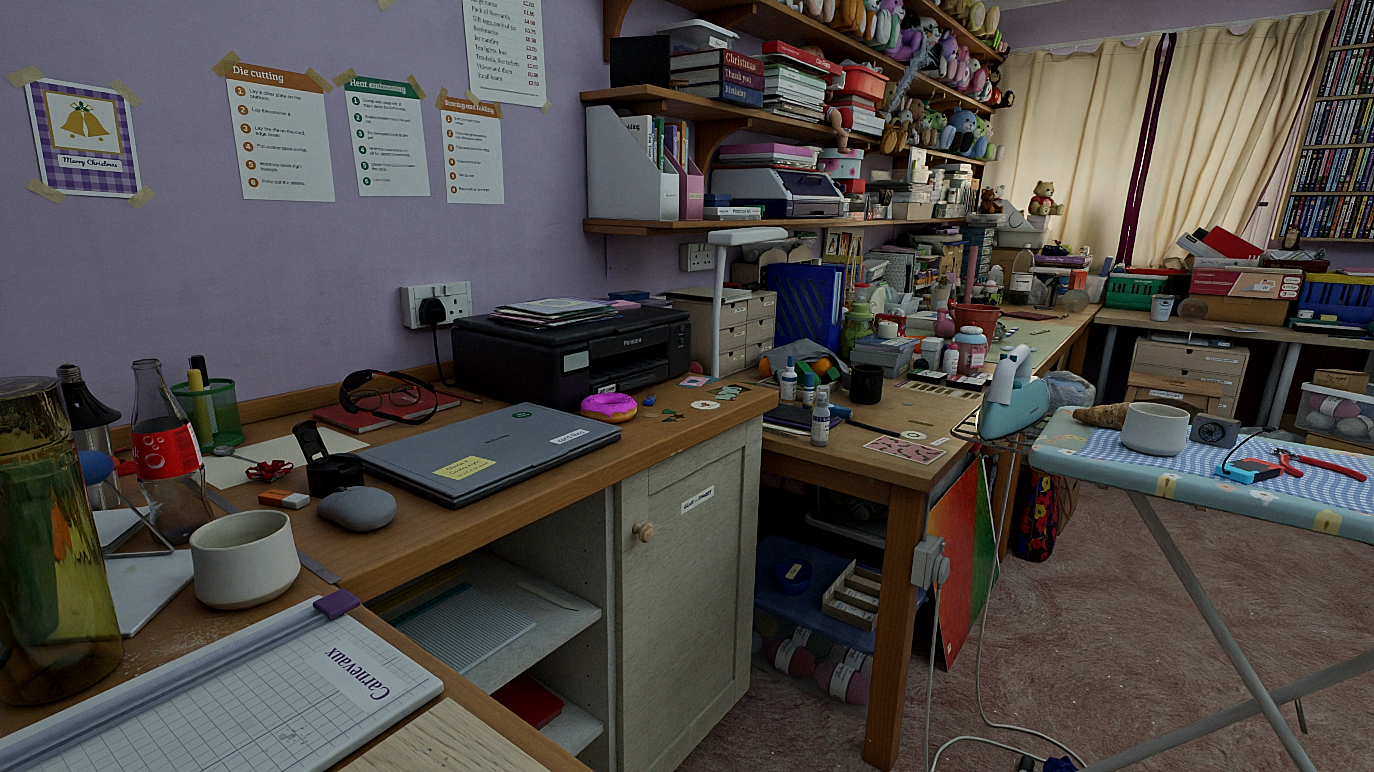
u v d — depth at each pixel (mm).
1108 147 3655
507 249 1527
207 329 1081
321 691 510
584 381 1232
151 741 463
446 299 1382
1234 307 3211
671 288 2051
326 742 463
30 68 876
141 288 1005
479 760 455
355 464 893
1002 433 1161
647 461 1067
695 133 2007
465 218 1425
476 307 1487
